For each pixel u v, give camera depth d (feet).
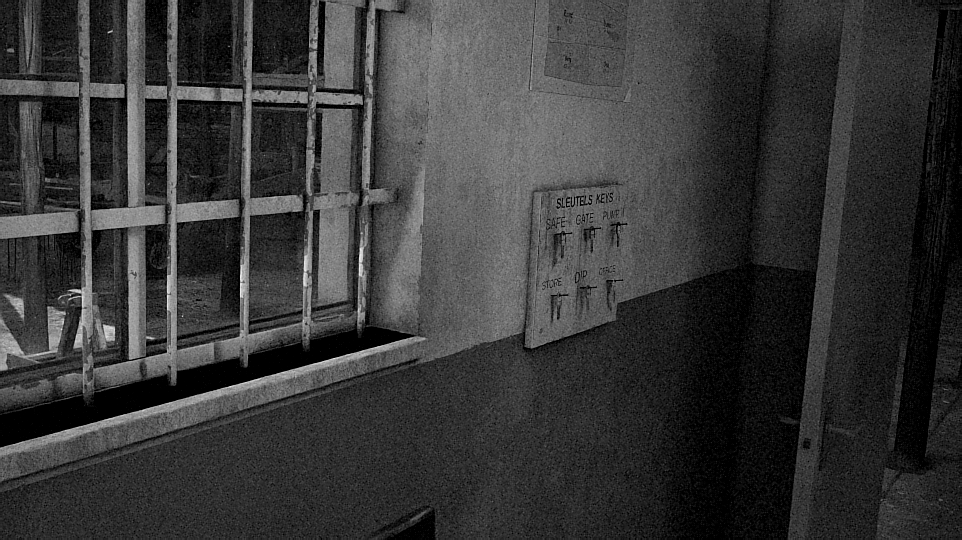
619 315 7.604
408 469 5.611
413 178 5.413
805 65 9.347
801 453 7.155
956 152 15.708
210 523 4.424
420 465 5.702
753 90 9.360
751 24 9.092
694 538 9.686
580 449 7.364
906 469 16.393
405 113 5.394
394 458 5.488
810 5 9.260
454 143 5.554
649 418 8.355
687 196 8.386
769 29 9.492
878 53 7.061
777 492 9.956
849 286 7.250
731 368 9.897
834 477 7.687
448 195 5.574
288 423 4.754
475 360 6.029
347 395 5.086
